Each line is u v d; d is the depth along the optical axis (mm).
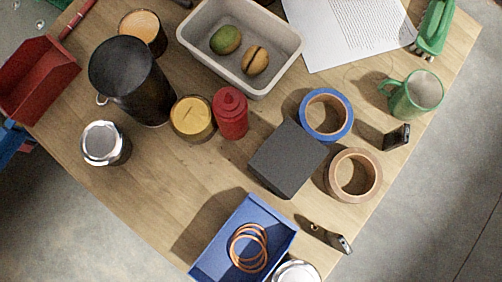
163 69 689
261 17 638
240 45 698
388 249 1393
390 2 726
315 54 697
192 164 652
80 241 1382
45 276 1347
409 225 1413
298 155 550
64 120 666
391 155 660
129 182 644
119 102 501
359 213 638
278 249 616
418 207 1428
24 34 908
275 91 682
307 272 538
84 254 1372
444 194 1440
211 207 637
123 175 646
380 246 1395
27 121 635
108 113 670
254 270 599
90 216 1404
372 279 1368
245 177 649
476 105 1524
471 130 1499
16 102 669
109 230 1394
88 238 1386
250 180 648
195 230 629
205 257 615
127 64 580
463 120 1508
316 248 625
